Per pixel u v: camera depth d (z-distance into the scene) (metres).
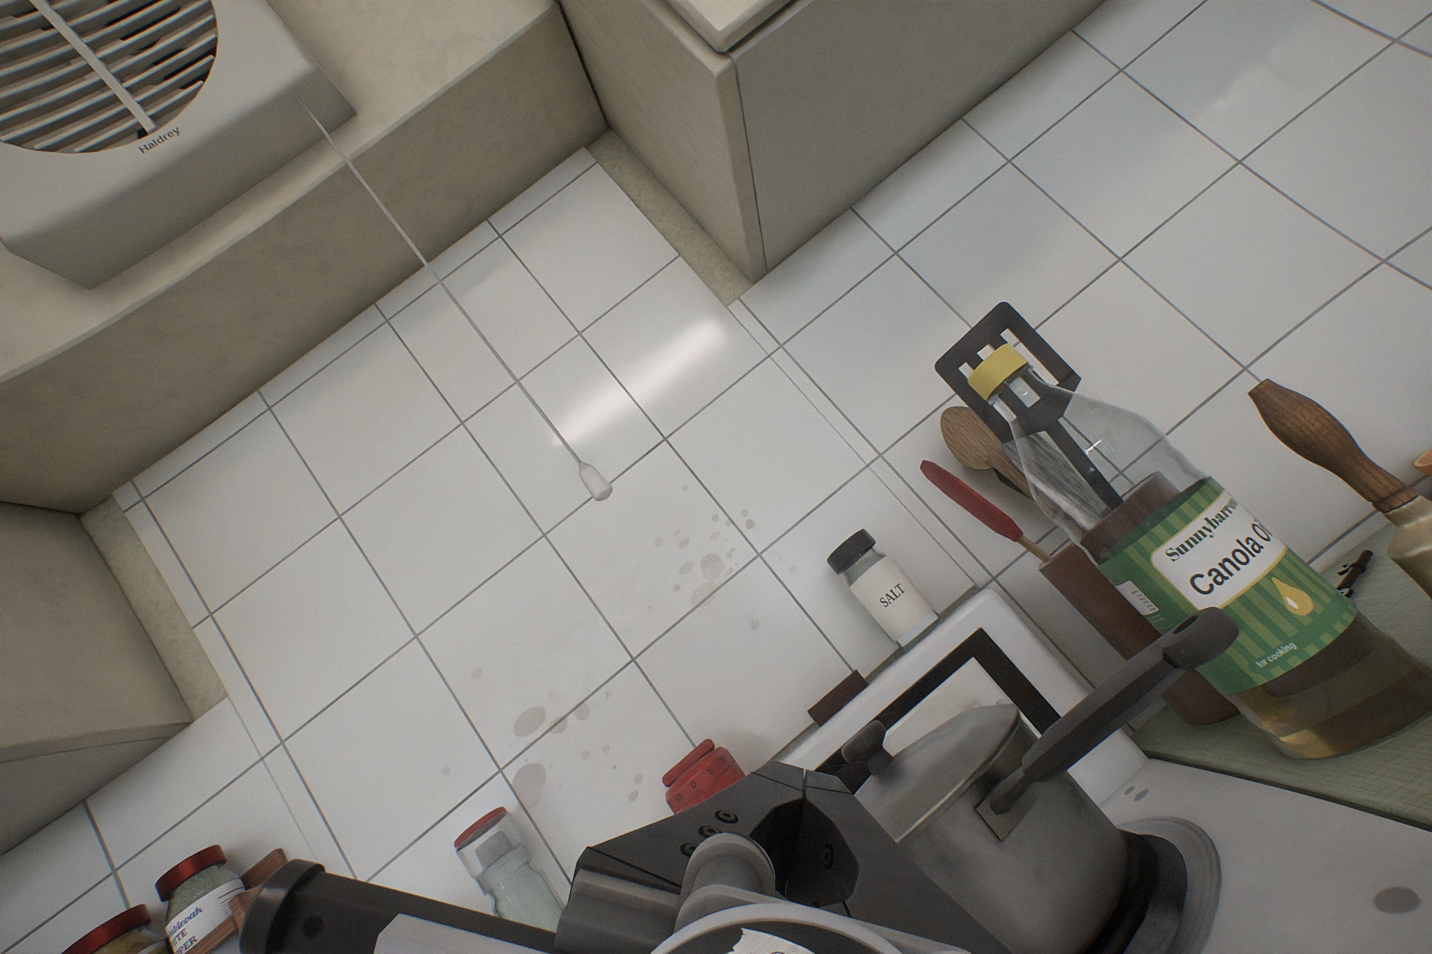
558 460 0.791
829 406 0.773
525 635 0.749
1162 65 0.826
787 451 0.766
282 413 0.841
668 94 0.651
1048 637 0.694
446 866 0.703
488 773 0.719
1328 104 0.792
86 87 0.687
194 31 0.694
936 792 0.409
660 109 0.696
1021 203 0.805
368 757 0.736
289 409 0.842
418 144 0.749
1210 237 0.772
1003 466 0.692
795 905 0.117
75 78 0.694
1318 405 0.447
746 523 0.751
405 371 0.838
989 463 0.699
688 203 0.826
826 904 0.181
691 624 0.732
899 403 0.765
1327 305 0.741
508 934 0.134
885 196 0.825
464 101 0.746
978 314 0.779
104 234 0.679
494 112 0.777
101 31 0.697
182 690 0.783
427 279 0.864
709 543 0.751
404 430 0.820
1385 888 0.331
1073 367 0.754
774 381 0.786
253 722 0.758
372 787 0.729
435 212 0.823
